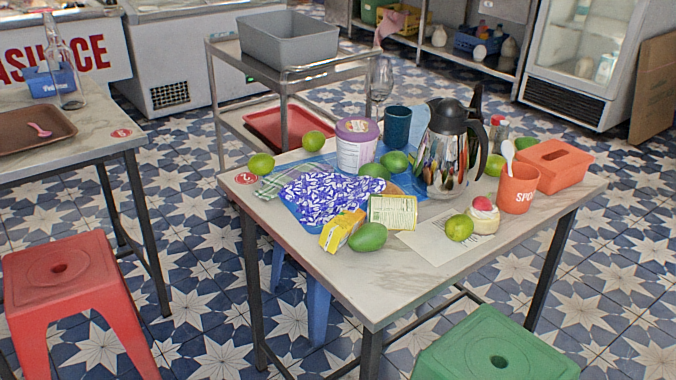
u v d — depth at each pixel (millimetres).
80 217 2310
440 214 1131
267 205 1143
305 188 1137
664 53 2938
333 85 3768
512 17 3313
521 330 1229
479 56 3723
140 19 2858
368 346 973
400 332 1598
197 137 3006
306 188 1138
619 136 3167
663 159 2927
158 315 1827
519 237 1078
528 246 2218
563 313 1887
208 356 1682
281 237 1049
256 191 1178
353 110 3396
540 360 1157
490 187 1233
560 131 3208
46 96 1618
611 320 1864
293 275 2023
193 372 1628
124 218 2312
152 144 2917
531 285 2010
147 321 1802
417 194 1192
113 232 2224
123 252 1886
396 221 1034
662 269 2112
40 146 1337
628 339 1790
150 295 1910
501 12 3366
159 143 2930
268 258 2105
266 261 2089
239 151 2874
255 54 1879
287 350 1711
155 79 3073
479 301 1724
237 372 1632
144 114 3211
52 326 1772
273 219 1099
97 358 1664
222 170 2335
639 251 2209
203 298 1904
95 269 1373
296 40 1716
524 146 1332
